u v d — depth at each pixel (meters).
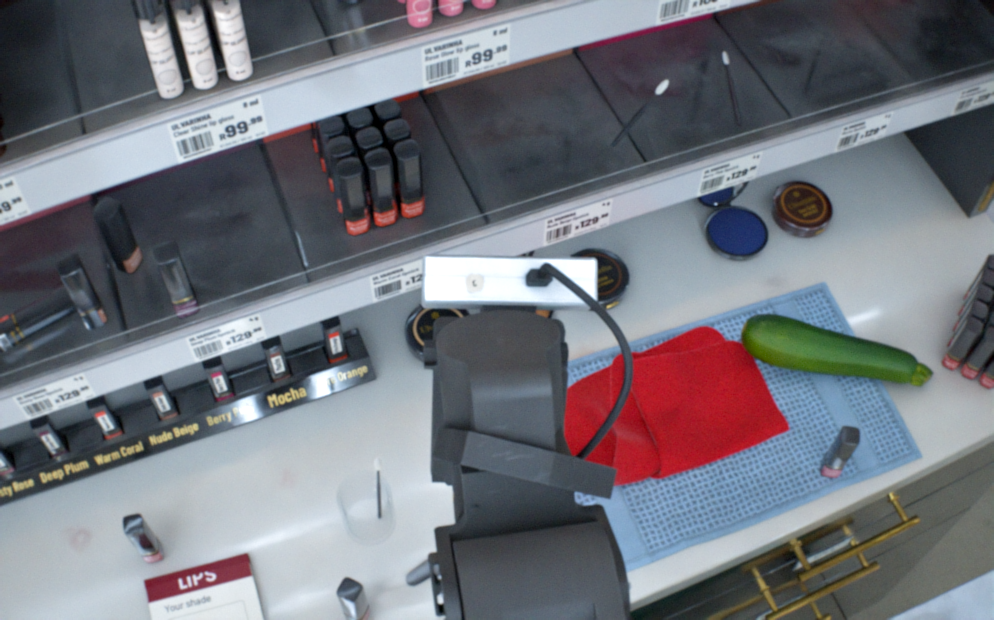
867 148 1.246
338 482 1.003
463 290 0.560
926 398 1.063
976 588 0.927
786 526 0.986
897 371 1.041
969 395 1.065
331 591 0.944
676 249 1.157
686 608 1.110
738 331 1.099
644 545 0.972
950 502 1.293
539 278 0.545
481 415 0.472
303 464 1.012
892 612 1.826
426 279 0.558
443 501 0.995
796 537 1.010
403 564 0.961
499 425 0.475
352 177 0.800
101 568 0.946
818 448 1.028
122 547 0.958
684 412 1.036
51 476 0.981
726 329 1.100
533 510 0.495
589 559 0.456
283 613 0.931
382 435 1.031
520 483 0.488
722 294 1.127
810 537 1.087
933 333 1.106
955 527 1.916
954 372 1.080
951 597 0.923
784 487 1.005
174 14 0.594
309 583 0.948
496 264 0.563
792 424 1.042
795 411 1.050
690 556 0.970
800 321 1.051
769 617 1.184
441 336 0.508
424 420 1.040
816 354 1.037
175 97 0.637
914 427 1.044
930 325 1.111
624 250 1.154
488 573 0.452
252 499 0.990
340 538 0.972
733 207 1.179
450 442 0.490
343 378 1.050
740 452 1.025
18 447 0.987
